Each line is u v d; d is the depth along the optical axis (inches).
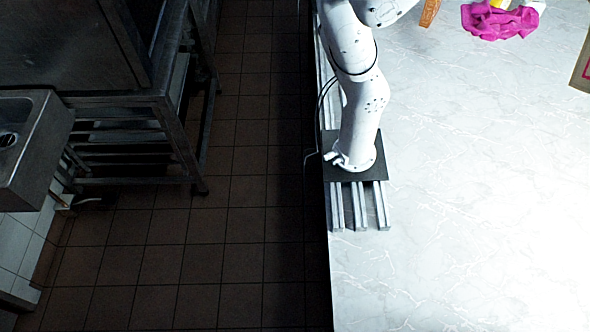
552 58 54.23
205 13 87.94
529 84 51.52
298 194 82.98
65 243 77.12
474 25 58.03
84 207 81.45
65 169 80.06
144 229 78.71
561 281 37.34
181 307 70.39
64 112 56.89
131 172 86.13
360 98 33.26
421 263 38.35
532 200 42.11
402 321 35.41
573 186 43.04
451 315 35.68
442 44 55.87
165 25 60.91
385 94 33.40
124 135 73.02
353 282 37.36
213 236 77.84
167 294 71.66
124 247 76.63
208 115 86.88
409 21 58.71
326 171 42.54
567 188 42.91
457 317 35.58
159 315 69.65
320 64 52.05
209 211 80.86
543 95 50.45
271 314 69.69
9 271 64.16
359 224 39.36
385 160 43.30
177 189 83.74
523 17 58.26
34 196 50.14
